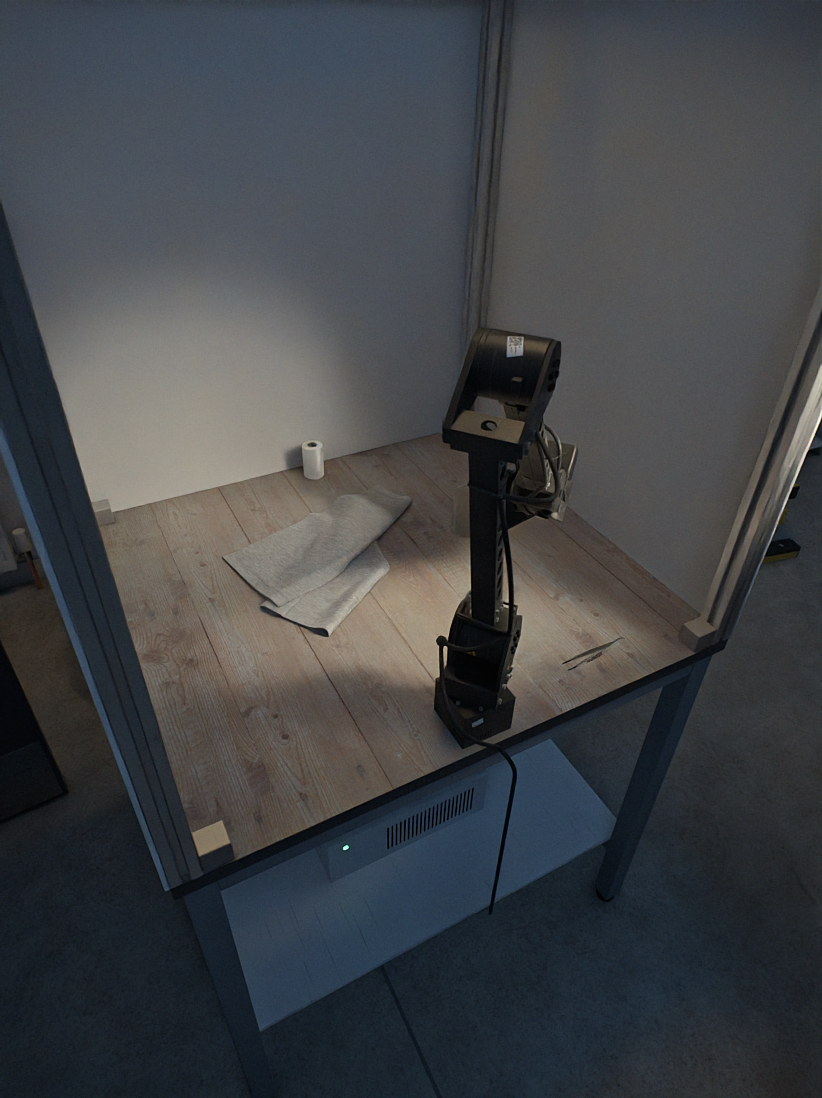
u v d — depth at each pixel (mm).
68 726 2127
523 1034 1522
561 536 1433
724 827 1912
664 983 1606
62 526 550
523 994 1583
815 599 2651
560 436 1475
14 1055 1473
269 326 1407
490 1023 1537
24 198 1108
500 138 1377
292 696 1095
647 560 1344
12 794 1838
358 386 1579
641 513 1323
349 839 1467
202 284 1304
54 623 2467
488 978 1607
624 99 1102
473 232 1488
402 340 1567
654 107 1059
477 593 905
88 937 1658
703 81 978
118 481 1436
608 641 1203
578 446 1432
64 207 1139
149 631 1198
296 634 1200
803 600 2645
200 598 1265
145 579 1303
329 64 1206
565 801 1698
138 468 1440
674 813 1942
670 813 1942
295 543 1388
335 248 1384
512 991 1587
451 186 1426
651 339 1186
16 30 999
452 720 948
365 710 1076
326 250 1378
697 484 1184
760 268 979
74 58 1045
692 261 1073
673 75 1016
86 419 1338
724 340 1062
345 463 1637
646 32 1036
